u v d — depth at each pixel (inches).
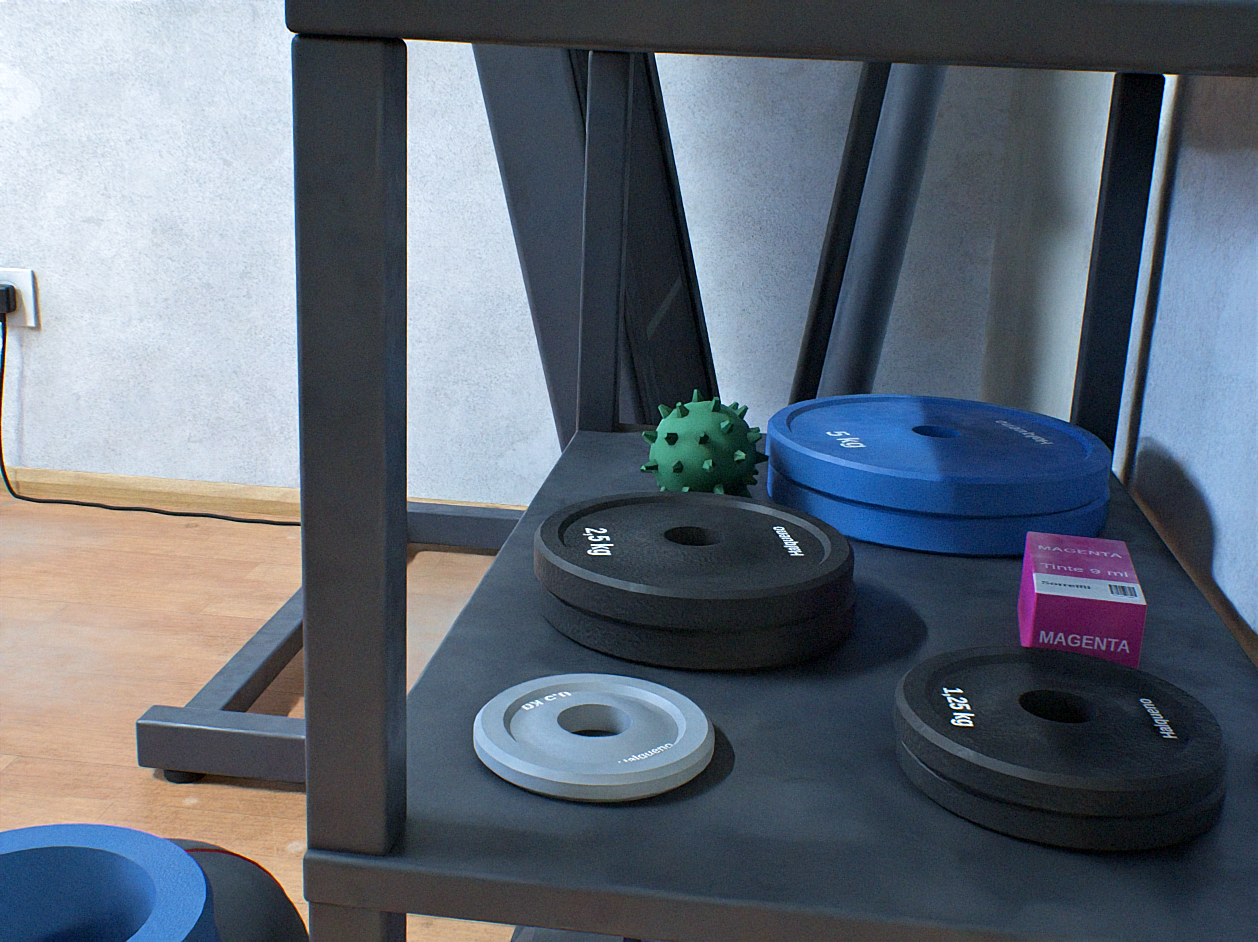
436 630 69.12
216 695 56.80
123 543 79.10
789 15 16.54
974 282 76.91
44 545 78.27
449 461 83.27
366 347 18.43
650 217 61.32
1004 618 30.23
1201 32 16.04
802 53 16.69
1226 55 16.07
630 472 39.63
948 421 38.96
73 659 64.24
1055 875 20.63
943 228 76.37
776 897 19.79
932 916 19.51
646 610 26.54
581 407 43.62
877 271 45.68
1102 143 50.15
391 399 18.90
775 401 79.96
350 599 19.39
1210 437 34.82
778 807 22.18
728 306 78.88
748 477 35.23
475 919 20.25
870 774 23.34
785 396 79.81
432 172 78.96
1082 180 53.27
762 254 77.91
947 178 75.67
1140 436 41.70
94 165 81.24
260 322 82.47
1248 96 33.82
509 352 81.11
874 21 16.44
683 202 77.70
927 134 44.69
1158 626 30.15
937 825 21.86
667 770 22.32
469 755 23.40
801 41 16.60
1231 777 23.76
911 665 27.66
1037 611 26.80
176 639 66.83
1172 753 21.95
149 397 84.54
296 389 83.27
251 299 82.17
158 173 80.90
